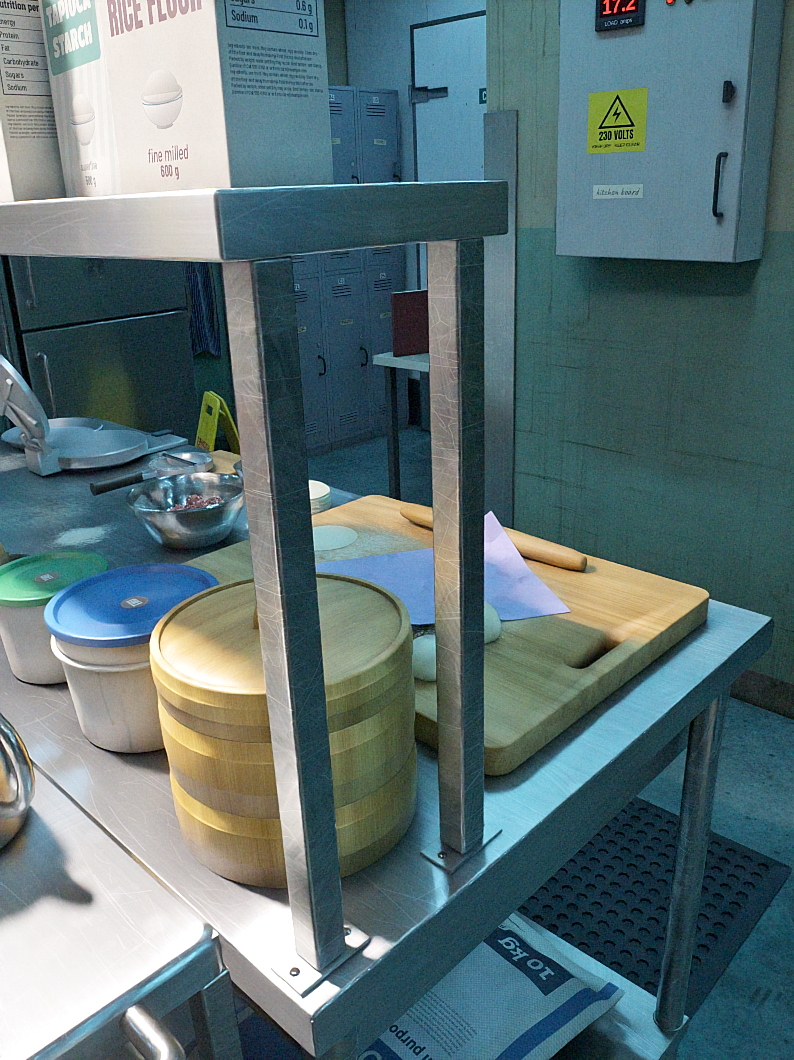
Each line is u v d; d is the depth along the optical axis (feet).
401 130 14.986
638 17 5.960
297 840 1.654
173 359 11.557
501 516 8.915
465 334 1.625
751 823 6.138
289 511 1.412
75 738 2.591
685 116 5.971
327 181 1.560
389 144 14.628
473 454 1.727
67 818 2.005
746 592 7.273
